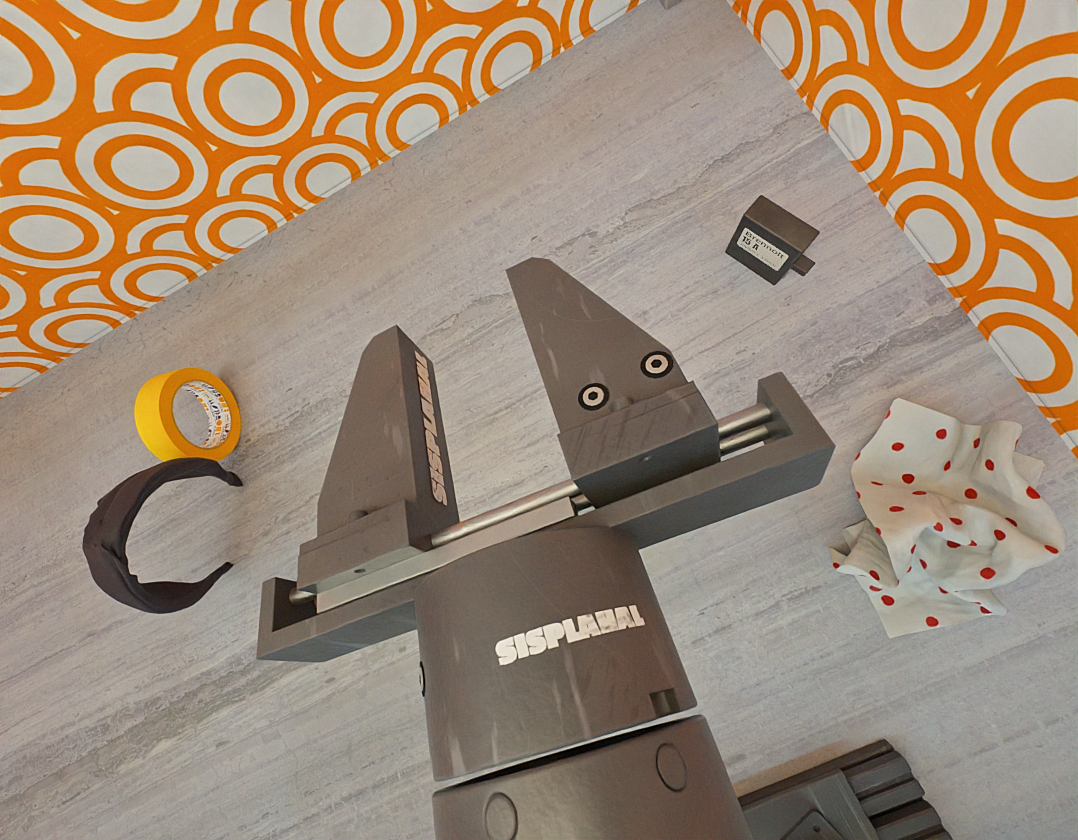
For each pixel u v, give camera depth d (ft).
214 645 1.817
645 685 0.280
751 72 1.714
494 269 1.805
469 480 1.710
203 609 1.848
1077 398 1.279
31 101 1.269
